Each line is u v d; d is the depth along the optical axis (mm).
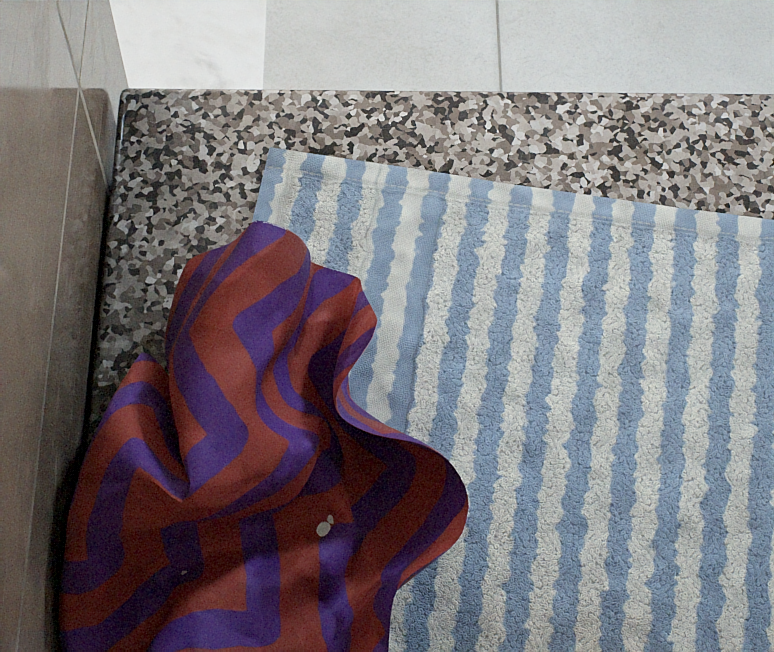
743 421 552
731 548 530
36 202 474
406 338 567
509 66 1687
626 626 517
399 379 559
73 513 493
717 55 1695
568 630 516
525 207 594
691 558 528
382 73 1681
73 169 536
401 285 578
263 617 505
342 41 1702
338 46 1698
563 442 548
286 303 499
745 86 1675
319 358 551
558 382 559
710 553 529
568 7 1725
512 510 536
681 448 547
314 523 519
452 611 519
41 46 479
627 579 525
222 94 623
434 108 620
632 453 546
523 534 532
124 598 507
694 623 518
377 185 598
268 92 624
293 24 1712
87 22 562
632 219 592
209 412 474
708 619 518
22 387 456
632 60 1691
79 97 547
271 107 620
